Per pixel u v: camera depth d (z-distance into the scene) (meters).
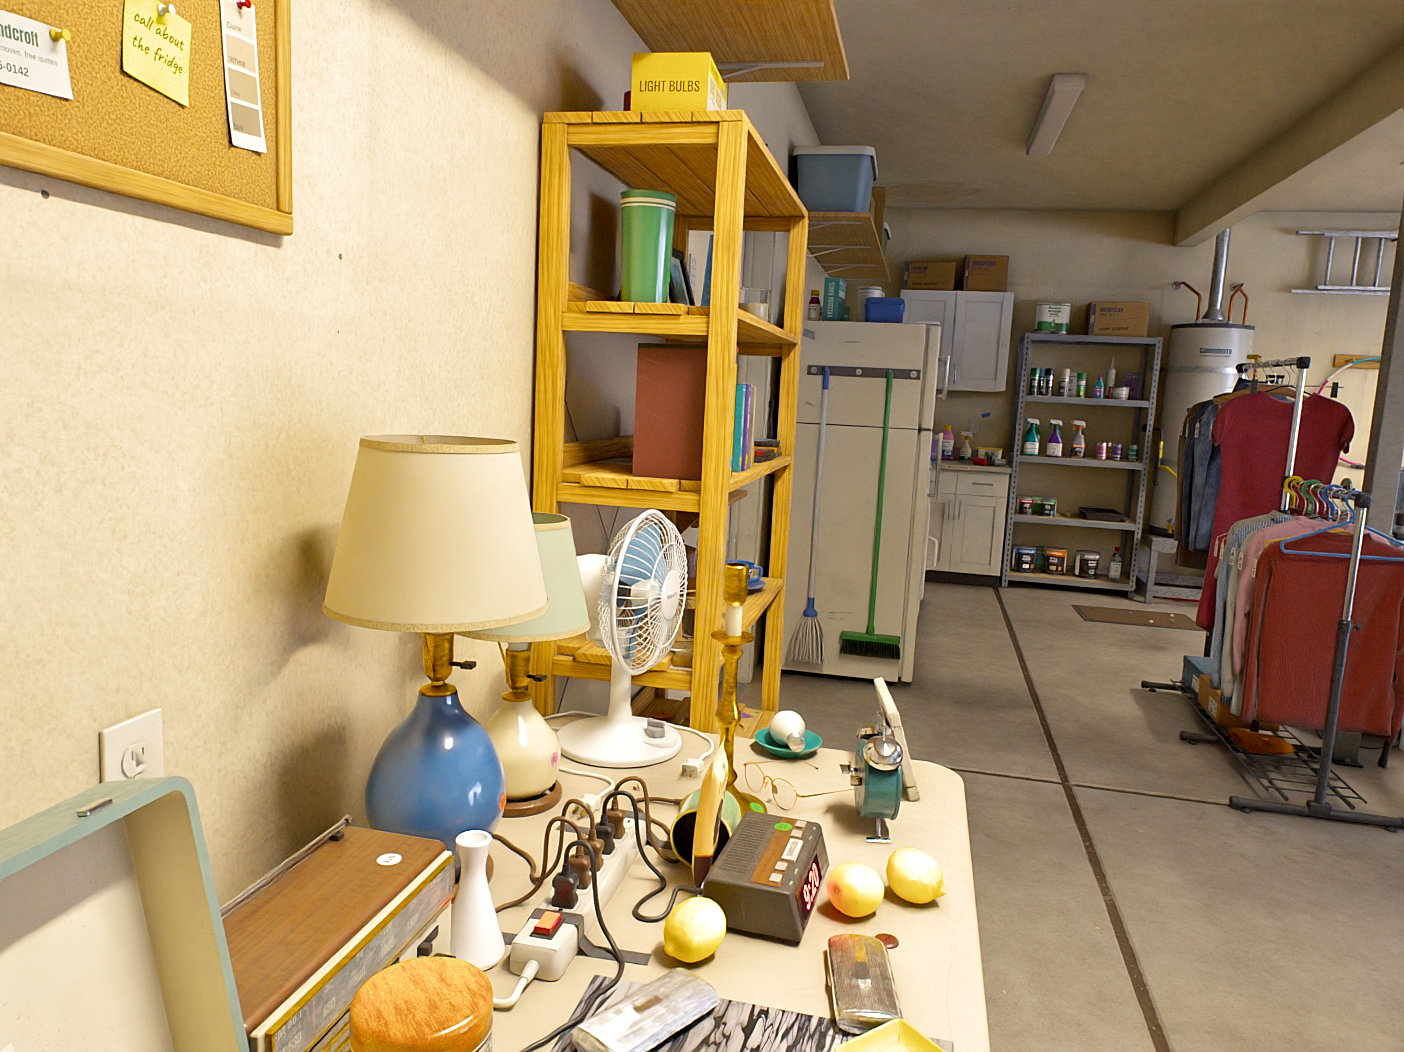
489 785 1.114
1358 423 6.842
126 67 0.828
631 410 2.379
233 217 0.964
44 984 0.552
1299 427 3.827
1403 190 5.979
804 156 4.413
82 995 0.574
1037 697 4.489
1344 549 3.211
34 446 0.786
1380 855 3.019
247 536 1.045
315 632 1.179
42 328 0.784
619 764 1.519
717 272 1.659
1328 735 3.202
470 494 1.021
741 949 1.048
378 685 1.331
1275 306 6.867
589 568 1.562
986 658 5.100
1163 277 7.003
